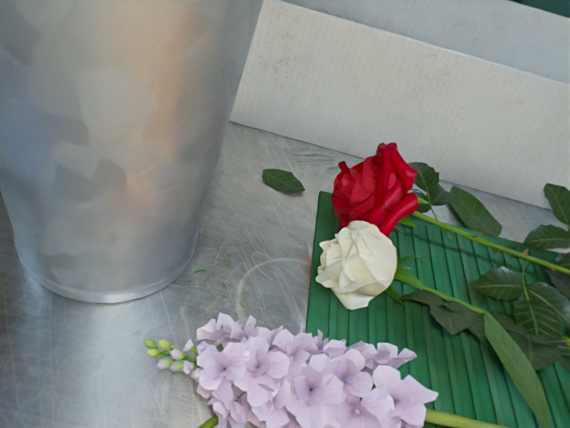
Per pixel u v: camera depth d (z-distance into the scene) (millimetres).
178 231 340
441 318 340
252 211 467
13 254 371
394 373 293
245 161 522
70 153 256
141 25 211
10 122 250
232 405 275
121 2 201
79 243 309
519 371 314
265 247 436
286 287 408
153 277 361
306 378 276
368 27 481
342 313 396
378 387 288
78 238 306
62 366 318
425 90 514
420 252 469
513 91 501
